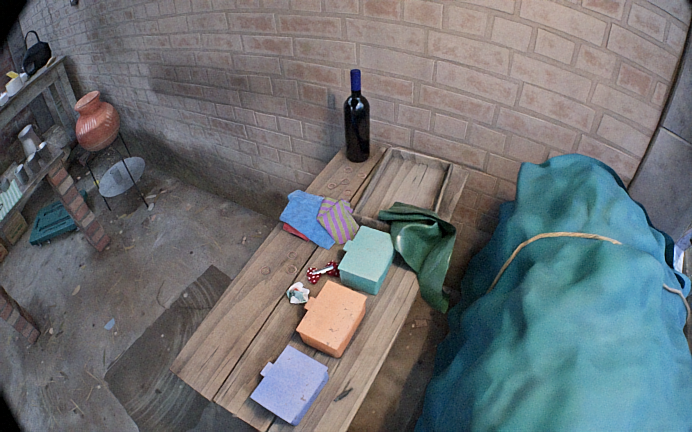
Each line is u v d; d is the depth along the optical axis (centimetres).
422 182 105.2
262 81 128.6
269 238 93.8
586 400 31.8
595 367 37.0
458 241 141.4
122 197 213.3
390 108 113.0
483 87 92.5
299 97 127.0
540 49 76.0
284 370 64.2
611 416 29.2
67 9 146.7
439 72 95.8
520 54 80.3
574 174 72.0
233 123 154.3
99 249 179.5
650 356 35.0
